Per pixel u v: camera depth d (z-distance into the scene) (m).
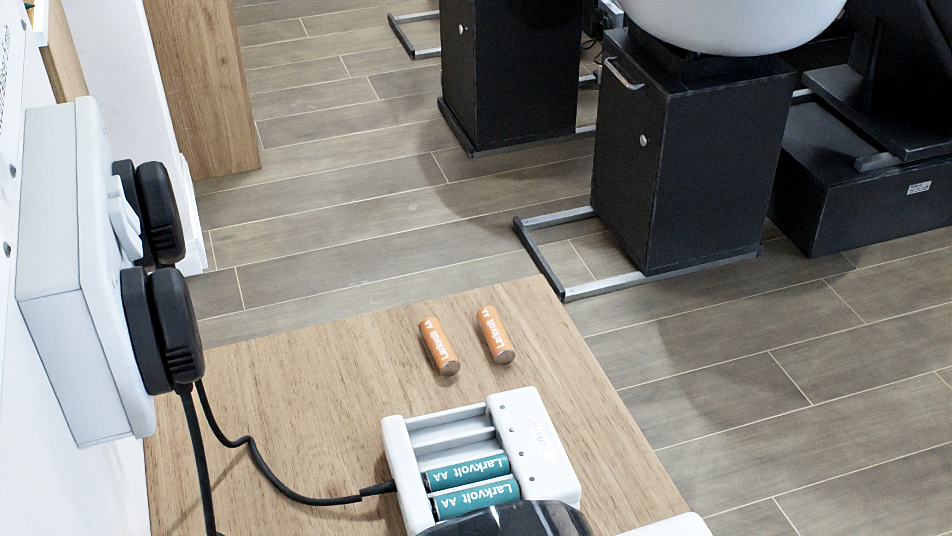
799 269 2.556
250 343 0.665
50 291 0.344
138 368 0.384
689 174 2.324
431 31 3.722
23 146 0.421
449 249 2.640
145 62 2.190
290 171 2.955
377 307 2.453
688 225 2.430
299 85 3.389
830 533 1.906
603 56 2.449
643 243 2.459
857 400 2.184
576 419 0.607
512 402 0.584
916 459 2.049
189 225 2.488
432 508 0.531
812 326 2.380
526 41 2.802
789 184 2.600
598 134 2.587
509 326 0.676
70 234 0.369
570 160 2.987
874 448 2.074
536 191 2.856
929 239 2.652
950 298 2.457
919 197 2.577
